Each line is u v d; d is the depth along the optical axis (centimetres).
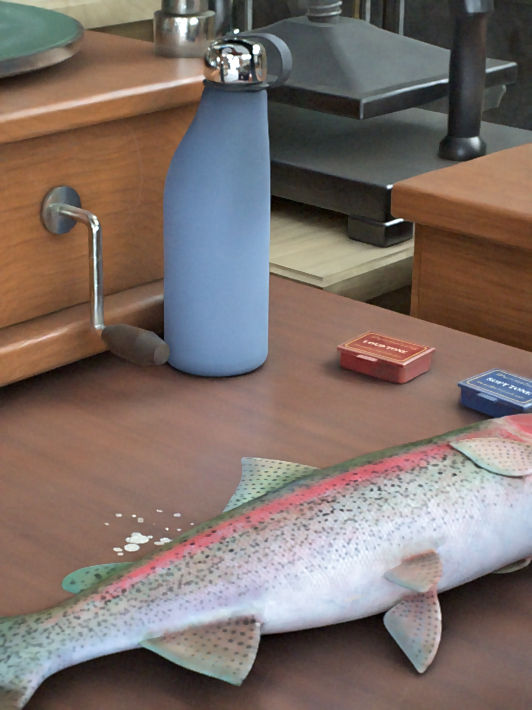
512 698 73.7
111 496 92.3
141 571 76.4
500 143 156.7
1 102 101.6
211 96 103.2
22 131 100.1
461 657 76.9
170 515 90.2
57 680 74.6
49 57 106.9
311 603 75.8
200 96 110.8
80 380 108.4
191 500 92.0
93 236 104.4
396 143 156.1
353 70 149.0
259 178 105.3
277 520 78.3
